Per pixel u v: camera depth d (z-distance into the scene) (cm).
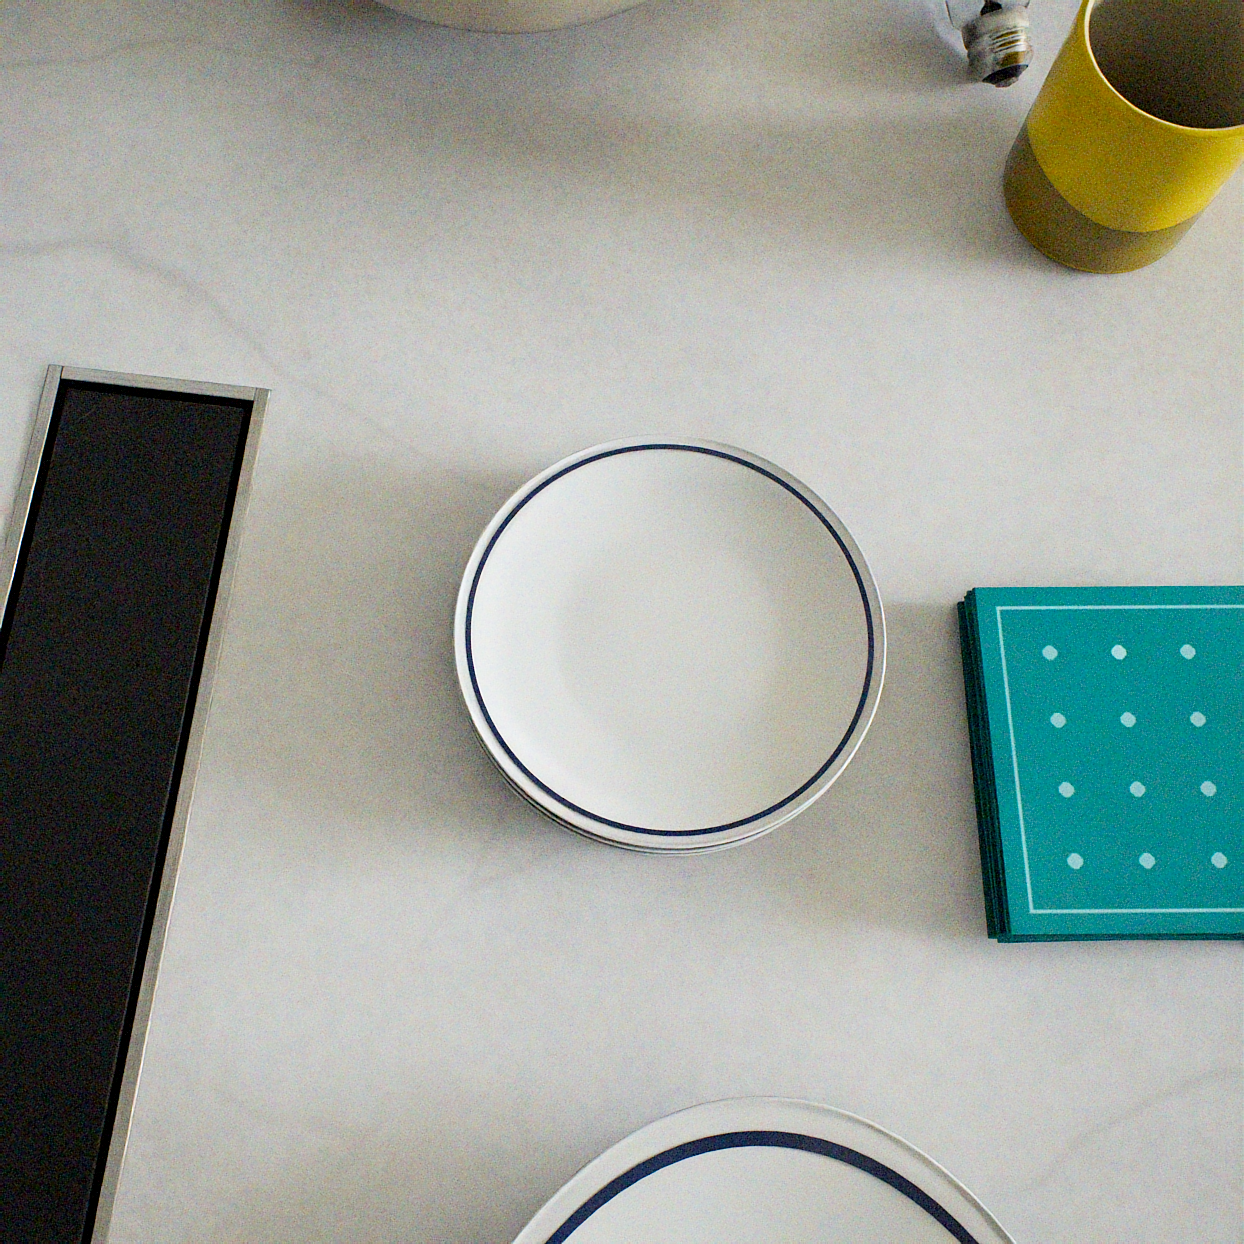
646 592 54.3
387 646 55.6
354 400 58.6
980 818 53.7
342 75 63.1
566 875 53.2
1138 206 55.4
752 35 63.8
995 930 52.5
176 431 58.1
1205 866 51.2
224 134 62.2
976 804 53.9
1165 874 51.1
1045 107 55.9
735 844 52.0
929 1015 51.8
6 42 63.4
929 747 54.6
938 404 58.7
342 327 59.5
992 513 57.3
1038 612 53.9
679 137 62.2
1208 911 50.8
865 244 60.8
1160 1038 51.6
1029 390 58.9
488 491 57.5
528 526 54.4
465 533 57.0
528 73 63.1
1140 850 51.4
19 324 59.5
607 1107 50.9
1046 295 60.2
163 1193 50.0
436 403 58.6
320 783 54.1
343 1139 50.5
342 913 52.7
